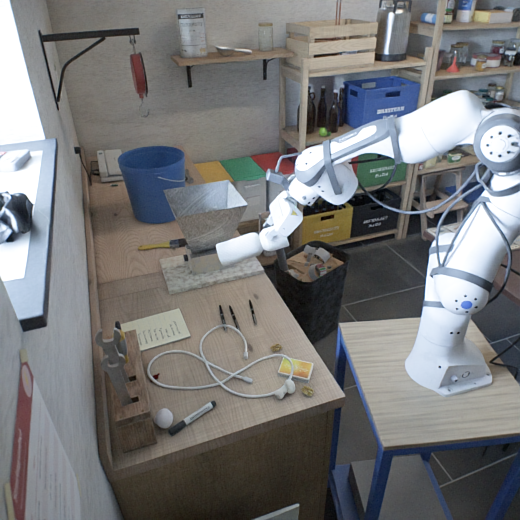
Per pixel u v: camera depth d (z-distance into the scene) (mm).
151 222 2047
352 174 1144
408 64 2853
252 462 1233
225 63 2840
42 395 626
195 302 1554
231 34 2768
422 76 2954
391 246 3504
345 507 1673
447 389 1192
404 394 1190
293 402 1188
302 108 2753
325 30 2596
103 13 2487
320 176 1079
